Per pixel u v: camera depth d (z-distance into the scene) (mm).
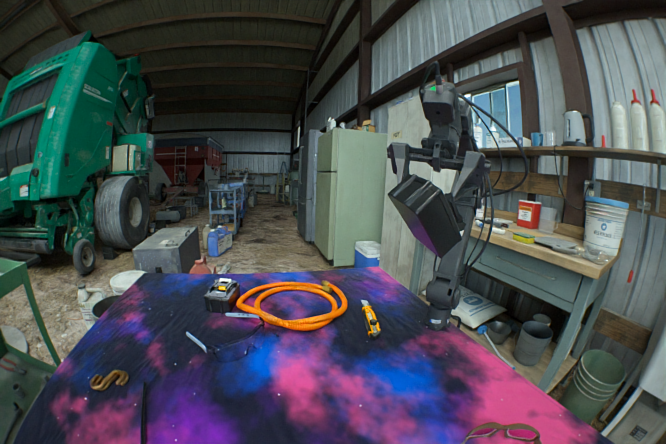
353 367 433
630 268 669
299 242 4018
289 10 6045
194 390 320
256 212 6957
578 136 819
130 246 2781
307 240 3888
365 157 2810
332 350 486
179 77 8876
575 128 825
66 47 1380
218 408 295
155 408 252
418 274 1721
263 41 7505
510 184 1483
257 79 10271
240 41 7263
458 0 1768
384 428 284
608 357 550
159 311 539
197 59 7902
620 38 431
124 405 229
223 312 586
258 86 10934
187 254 1973
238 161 13855
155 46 6265
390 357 462
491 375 367
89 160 2081
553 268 716
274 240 4057
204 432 241
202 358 408
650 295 488
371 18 3843
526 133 1296
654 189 447
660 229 464
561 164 1056
